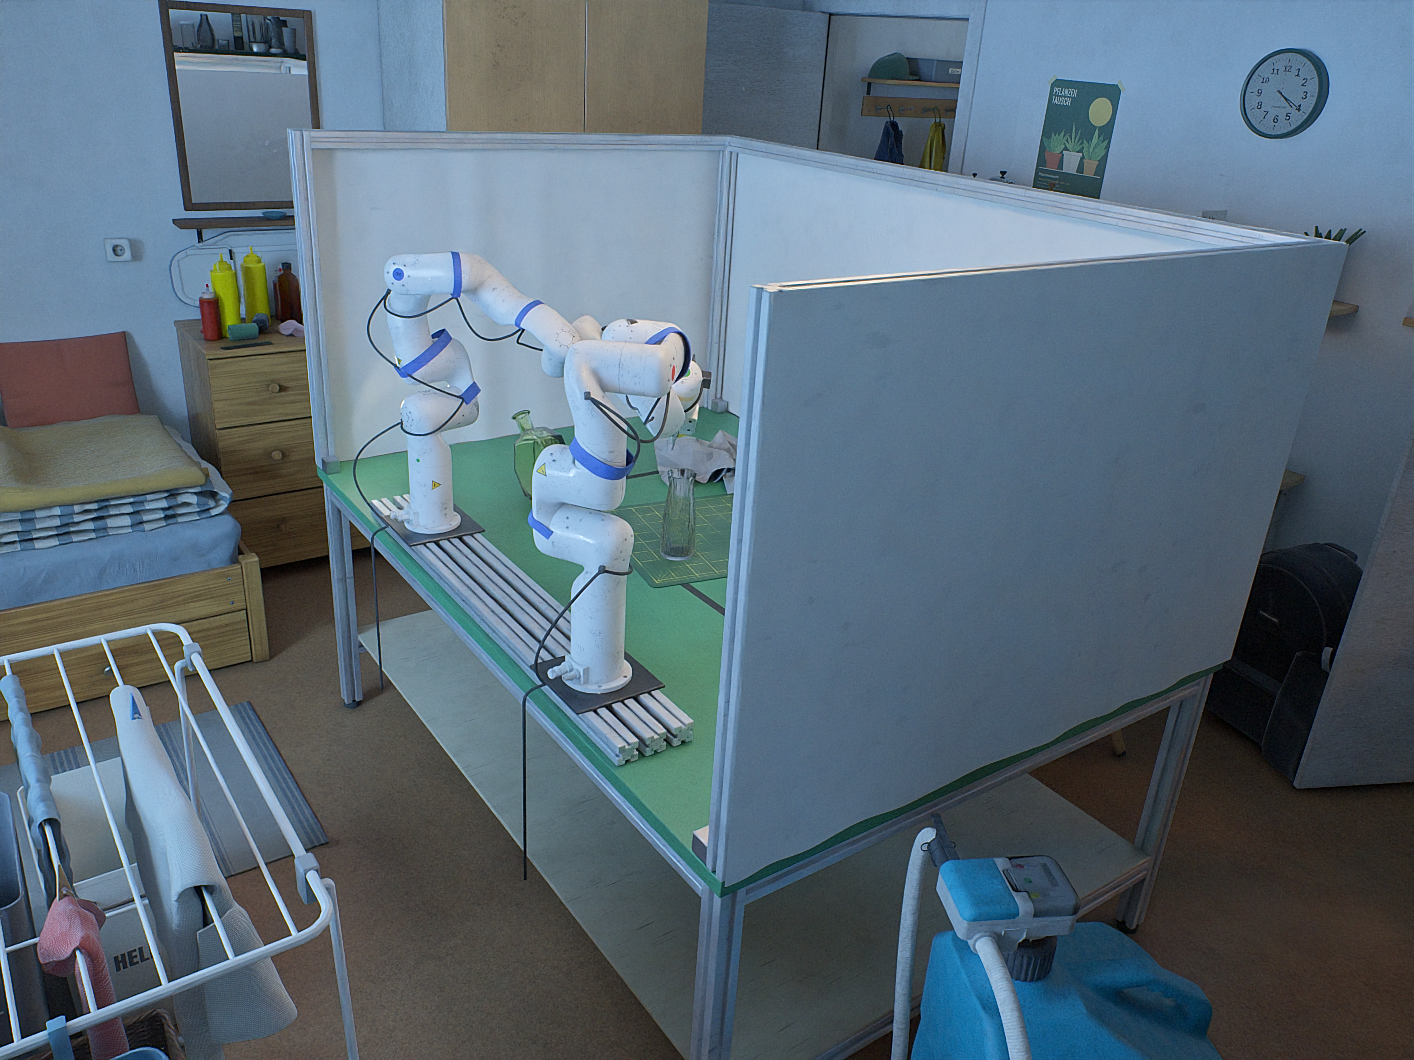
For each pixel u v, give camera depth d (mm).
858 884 2340
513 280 3102
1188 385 1823
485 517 2712
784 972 2104
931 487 1532
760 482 1335
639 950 2131
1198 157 3534
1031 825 2559
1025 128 4043
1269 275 1843
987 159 4207
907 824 1840
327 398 2864
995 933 1471
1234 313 1829
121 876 1989
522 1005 2284
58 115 3416
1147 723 3430
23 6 3270
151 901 1624
